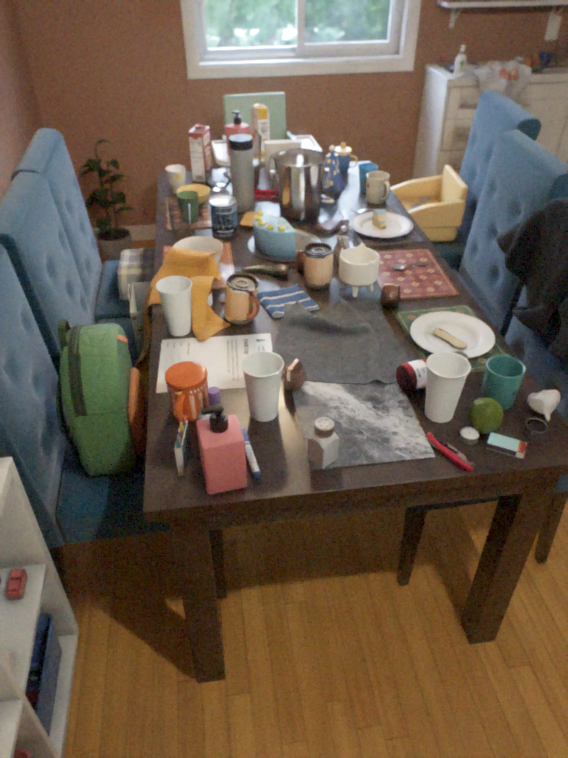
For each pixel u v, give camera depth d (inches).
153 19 120.56
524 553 58.00
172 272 70.62
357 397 54.90
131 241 135.65
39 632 64.56
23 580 57.20
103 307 88.42
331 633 68.84
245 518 49.08
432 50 131.26
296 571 75.16
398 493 47.77
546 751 59.27
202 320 63.40
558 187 72.54
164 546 78.14
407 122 139.87
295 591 73.01
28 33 119.05
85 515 59.43
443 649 67.32
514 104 94.87
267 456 49.34
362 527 80.34
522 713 62.03
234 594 72.73
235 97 114.97
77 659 66.63
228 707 62.62
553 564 75.77
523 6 128.51
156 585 73.73
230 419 45.24
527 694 63.49
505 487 51.37
